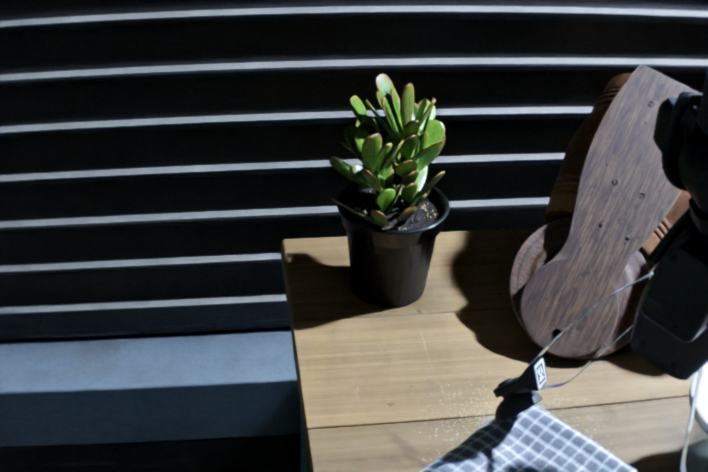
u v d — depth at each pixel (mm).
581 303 925
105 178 1166
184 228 1233
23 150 1143
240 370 1254
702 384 772
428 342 946
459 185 1253
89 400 1220
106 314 1271
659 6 1146
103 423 1244
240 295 1296
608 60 1173
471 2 1116
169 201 1209
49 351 1269
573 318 922
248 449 1301
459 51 1149
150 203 1206
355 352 930
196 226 1233
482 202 1263
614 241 937
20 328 1265
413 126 887
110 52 1092
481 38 1144
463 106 1187
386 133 1198
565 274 933
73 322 1271
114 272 1253
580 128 1022
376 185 876
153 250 1243
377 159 884
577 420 856
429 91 1173
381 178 911
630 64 1173
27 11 1050
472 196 1263
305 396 875
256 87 1141
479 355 931
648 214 942
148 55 1101
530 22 1141
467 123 1205
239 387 1239
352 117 1164
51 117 1123
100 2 1058
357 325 965
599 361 927
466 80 1172
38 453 1260
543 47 1160
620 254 934
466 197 1262
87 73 1092
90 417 1236
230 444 1292
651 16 1140
